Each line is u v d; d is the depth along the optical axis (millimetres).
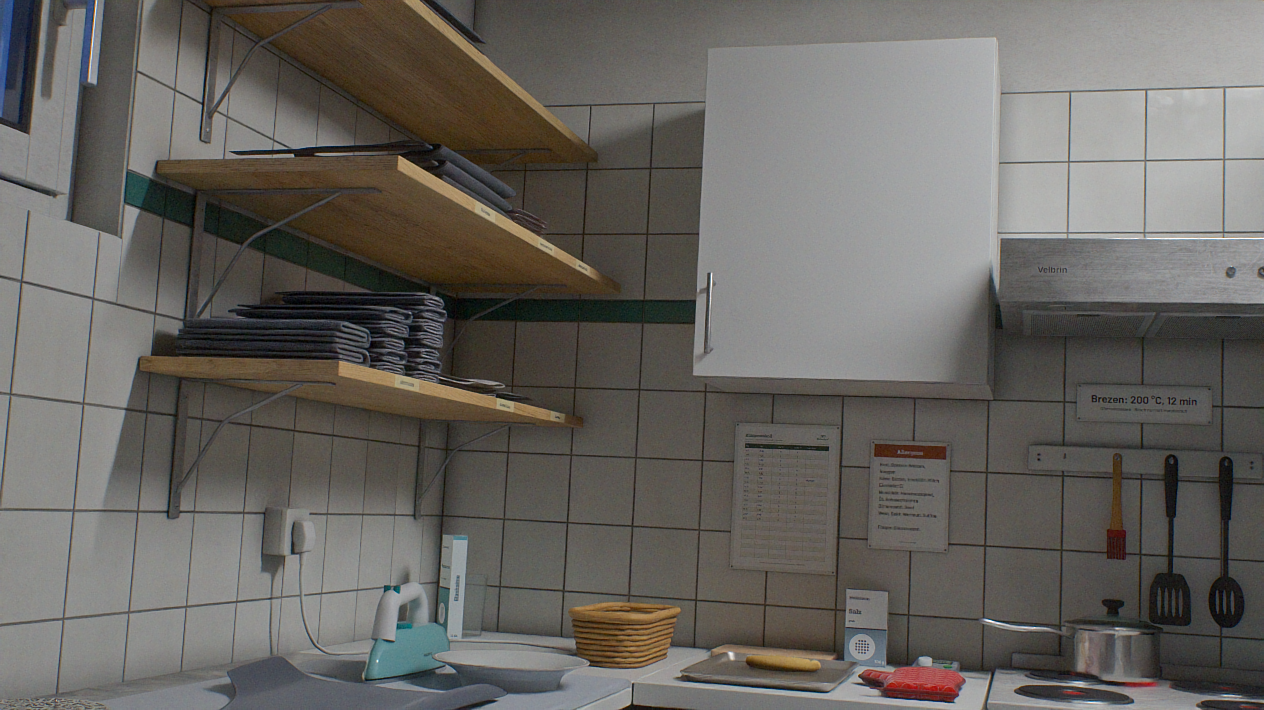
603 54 3263
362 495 2849
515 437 3210
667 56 3221
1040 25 3004
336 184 2169
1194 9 2924
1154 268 2443
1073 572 2857
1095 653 2630
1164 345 2862
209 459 2317
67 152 2069
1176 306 2461
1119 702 2335
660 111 3209
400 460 3017
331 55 2517
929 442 2958
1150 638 2628
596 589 3118
